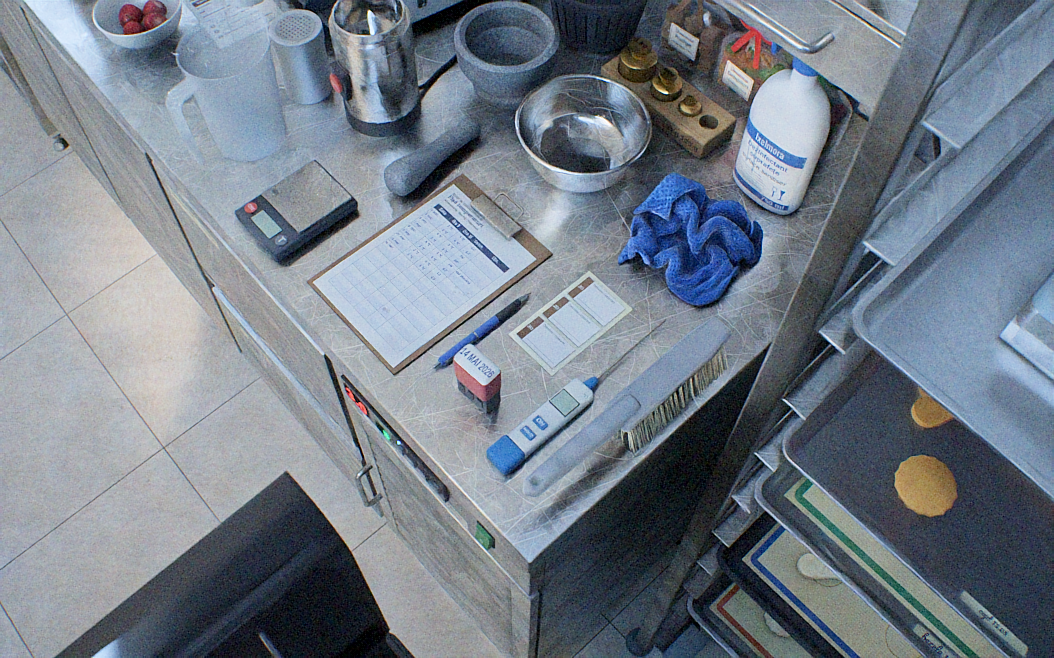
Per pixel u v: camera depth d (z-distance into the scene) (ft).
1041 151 2.459
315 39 3.772
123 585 5.655
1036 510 2.661
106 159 5.598
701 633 5.193
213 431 6.212
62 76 5.062
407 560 5.800
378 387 3.345
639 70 3.950
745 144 3.652
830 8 2.748
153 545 5.795
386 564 5.783
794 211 3.792
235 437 6.195
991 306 2.202
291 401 5.418
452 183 3.813
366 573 5.750
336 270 3.582
